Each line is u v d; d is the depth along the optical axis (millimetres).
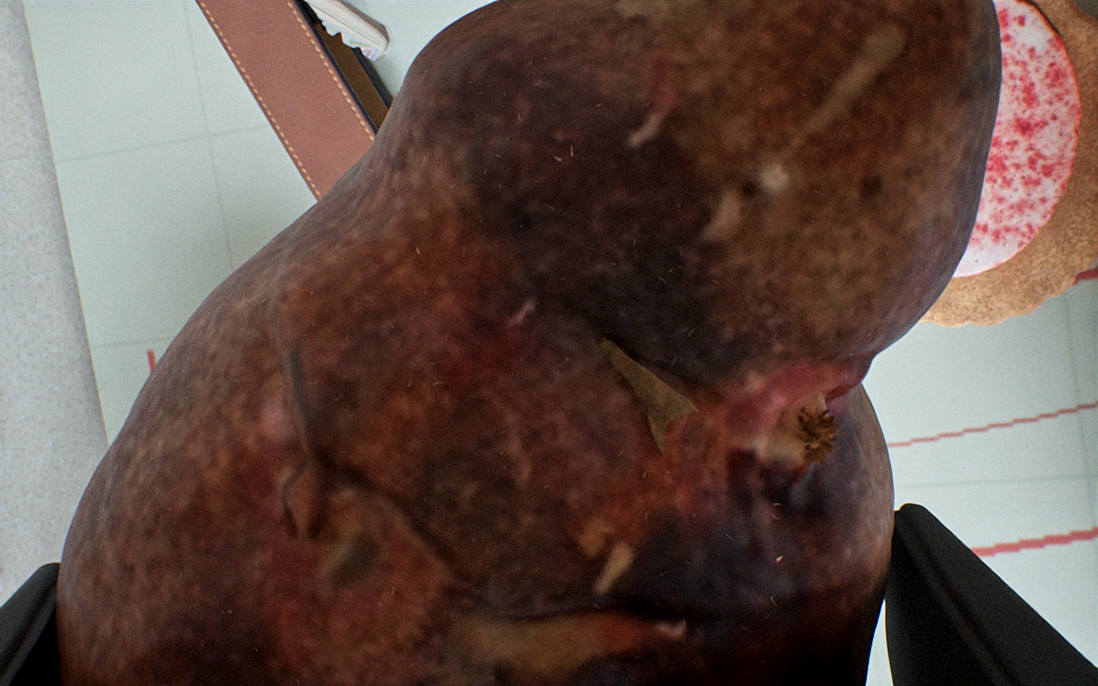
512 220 101
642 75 101
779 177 100
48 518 448
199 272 444
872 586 116
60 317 460
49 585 126
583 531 100
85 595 112
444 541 98
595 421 102
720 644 104
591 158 100
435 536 98
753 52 100
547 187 100
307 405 101
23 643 118
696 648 103
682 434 105
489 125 103
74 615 114
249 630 102
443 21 405
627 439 102
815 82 99
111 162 449
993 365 367
